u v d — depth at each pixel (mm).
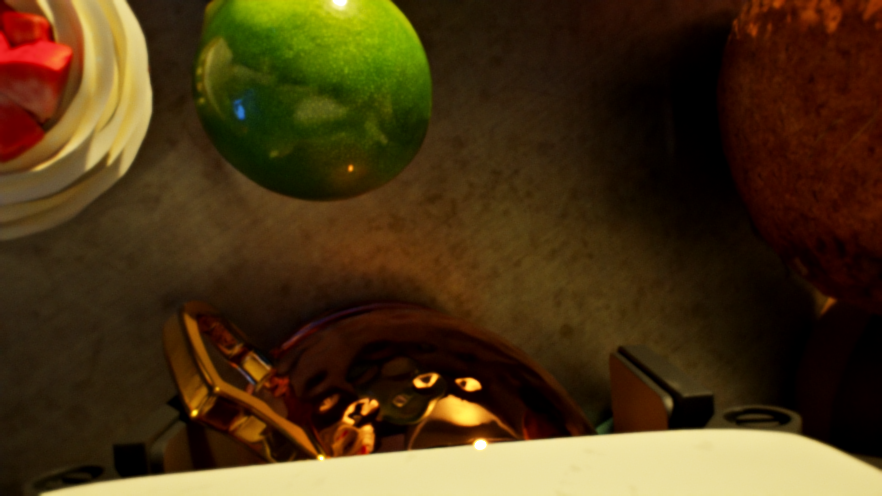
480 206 223
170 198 194
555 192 230
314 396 149
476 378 145
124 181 190
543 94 225
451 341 160
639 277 244
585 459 74
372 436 133
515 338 232
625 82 234
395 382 144
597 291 239
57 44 142
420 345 157
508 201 226
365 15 156
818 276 193
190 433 125
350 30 153
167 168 193
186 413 129
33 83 135
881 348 240
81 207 154
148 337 196
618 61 232
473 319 226
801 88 173
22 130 138
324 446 136
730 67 202
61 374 190
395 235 215
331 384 150
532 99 224
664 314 249
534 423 138
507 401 141
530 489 65
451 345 157
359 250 212
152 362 197
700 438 81
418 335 161
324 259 209
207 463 132
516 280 229
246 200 200
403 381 144
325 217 208
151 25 188
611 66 232
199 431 129
